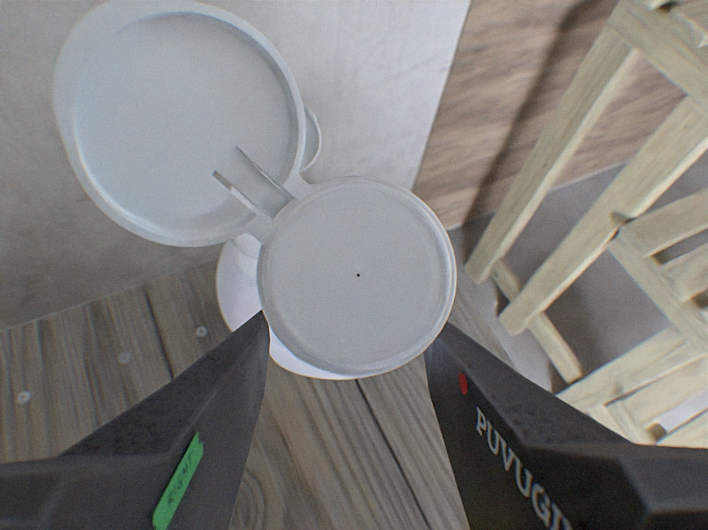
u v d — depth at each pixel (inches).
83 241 32.21
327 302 3.65
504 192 56.37
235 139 3.44
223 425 3.60
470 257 53.75
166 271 39.18
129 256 35.58
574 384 44.90
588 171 63.15
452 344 4.06
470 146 44.46
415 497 13.12
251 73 3.33
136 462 2.43
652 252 32.33
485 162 48.28
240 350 4.00
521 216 43.52
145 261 36.91
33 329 14.41
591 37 39.21
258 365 4.38
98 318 14.78
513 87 39.93
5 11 19.68
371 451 13.55
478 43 33.68
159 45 2.96
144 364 14.19
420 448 13.72
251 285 11.86
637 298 55.83
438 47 32.59
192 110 3.21
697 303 31.01
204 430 3.25
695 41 24.97
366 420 13.97
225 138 3.40
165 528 2.74
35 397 13.43
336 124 34.18
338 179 3.72
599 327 53.35
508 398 3.27
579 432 2.91
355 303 3.67
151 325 14.84
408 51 31.63
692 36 25.01
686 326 32.07
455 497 13.14
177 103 3.14
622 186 32.83
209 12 2.93
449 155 44.06
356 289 3.68
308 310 3.62
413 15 29.40
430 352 4.52
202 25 3.05
